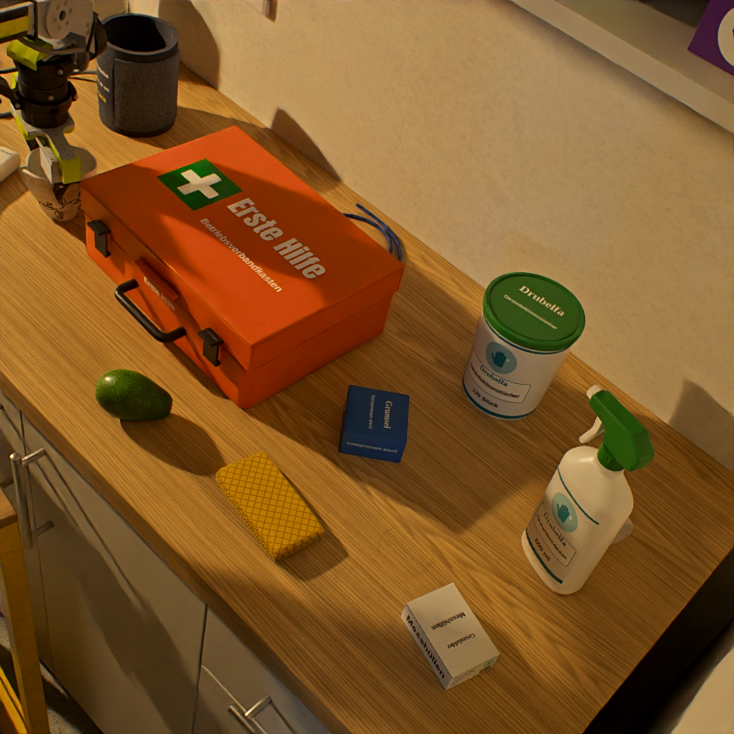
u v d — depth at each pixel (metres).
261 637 0.979
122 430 1.116
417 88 1.317
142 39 1.484
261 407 1.177
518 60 1.186
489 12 1.183
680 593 1.110
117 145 1.465
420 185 1.398
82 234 1.321
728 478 1.243
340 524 1.086
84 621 1.431
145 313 1.240
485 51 1.213
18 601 1.191
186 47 1.621
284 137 1.555
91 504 1.174
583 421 1.262
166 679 1.290
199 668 1.186
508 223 1.317
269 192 1.264
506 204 1.304
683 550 1.152
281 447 1.143
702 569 1.138
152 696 1.370
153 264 1.164
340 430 1.176
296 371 1.191
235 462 1.098
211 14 1.539
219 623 1.068
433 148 1.348
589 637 1.049
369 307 1.222
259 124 1.570
